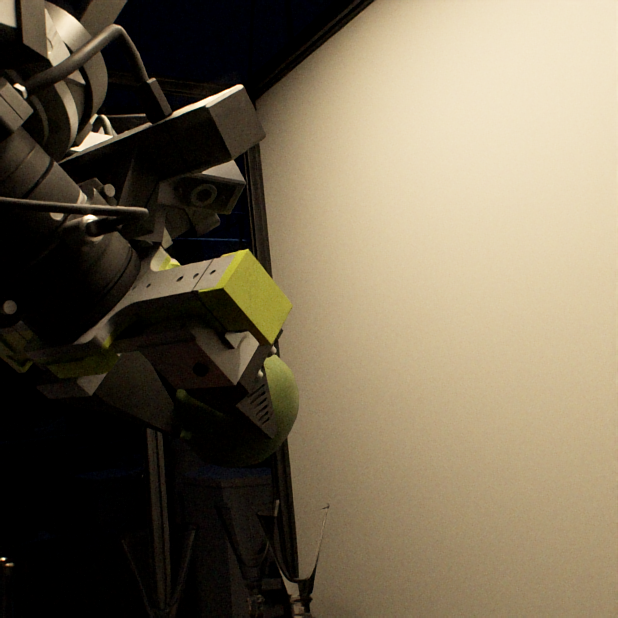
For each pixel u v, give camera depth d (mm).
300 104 1001
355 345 911
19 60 320
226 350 321
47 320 330
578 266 632
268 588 2180
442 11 762
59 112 342
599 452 622
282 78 1039
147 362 415
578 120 628
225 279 295
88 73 359
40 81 318
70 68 328
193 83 1064
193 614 2510
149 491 931
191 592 2515
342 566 953
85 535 2599
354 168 900
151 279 334
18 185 306
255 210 1084
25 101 334
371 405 888
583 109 624
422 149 794
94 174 399
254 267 304
